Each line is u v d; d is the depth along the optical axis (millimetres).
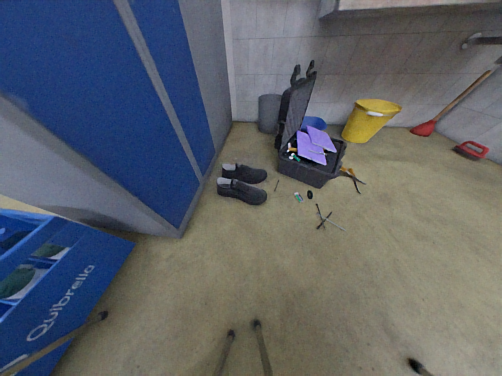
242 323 370
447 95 980
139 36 284
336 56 898
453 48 805
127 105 270
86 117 209
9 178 271
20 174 248
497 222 556
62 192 294
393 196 661
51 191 298
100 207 343
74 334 308
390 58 872
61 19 175
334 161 681
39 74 162
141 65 294
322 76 989
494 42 686
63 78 181
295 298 404
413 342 340
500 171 769
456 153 899
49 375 317
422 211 600
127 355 335
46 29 164
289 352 333
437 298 397
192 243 523
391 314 376
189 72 481
